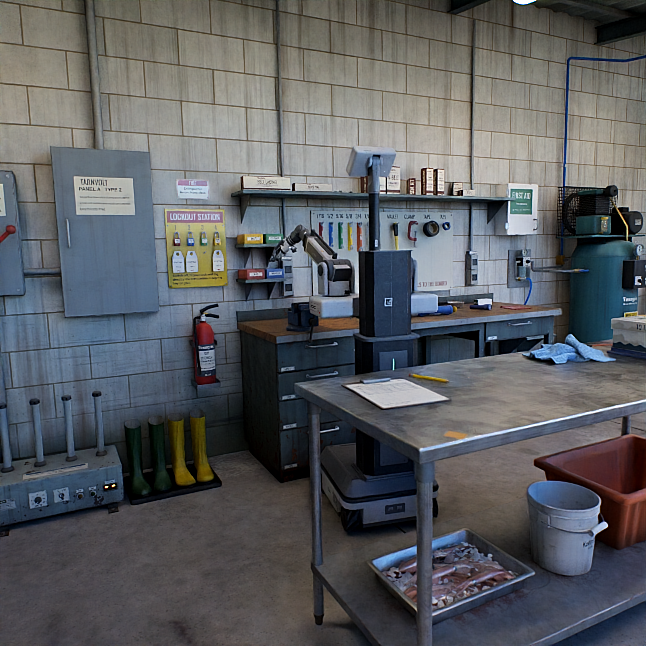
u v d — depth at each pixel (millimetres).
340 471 2671
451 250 4220
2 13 2795
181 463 3157
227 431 3579
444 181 4139
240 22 3334
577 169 4756
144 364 3297
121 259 3018
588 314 4397
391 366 2462
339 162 3731
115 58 3049
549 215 4665
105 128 3065
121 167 2968
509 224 4287
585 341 4438
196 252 3354
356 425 1472
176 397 3405
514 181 4449
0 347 2894
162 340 3330
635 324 2115
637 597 1694
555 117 4575
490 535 2067
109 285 3005
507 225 4279
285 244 3027
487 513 2238
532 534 1880
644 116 5071
